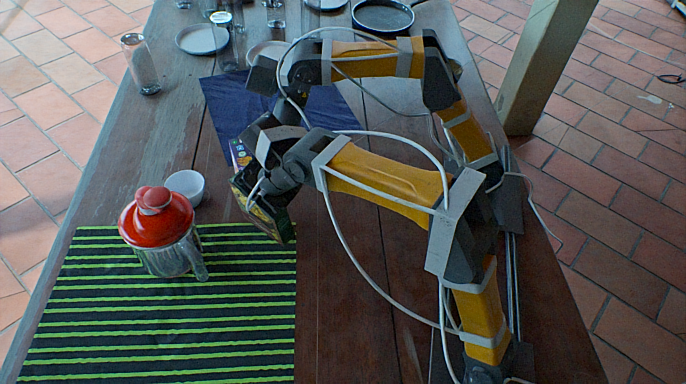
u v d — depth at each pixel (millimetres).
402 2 1770
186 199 898
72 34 2838
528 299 966
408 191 555
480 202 564
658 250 2051
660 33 3336
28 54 2676
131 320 879
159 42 1488
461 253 537
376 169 585
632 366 1694
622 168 2381
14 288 1732
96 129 2312
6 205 1975
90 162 1134
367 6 1712
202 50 1462
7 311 1673
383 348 877
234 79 1387
